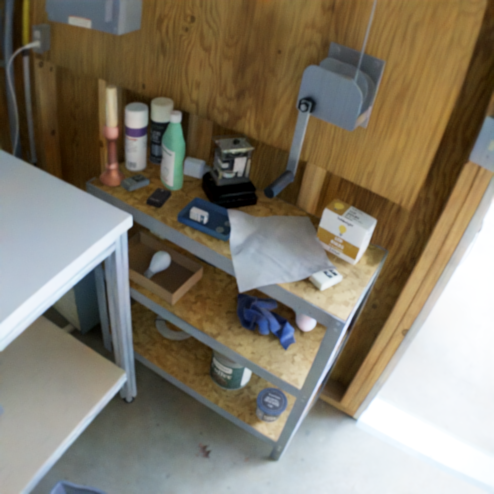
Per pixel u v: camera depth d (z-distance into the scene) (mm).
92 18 1187
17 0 1617
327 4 969
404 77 975
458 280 2458
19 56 1806
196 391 1619
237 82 1220
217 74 1238
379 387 1586
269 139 1269
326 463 1598
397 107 1026
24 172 1183
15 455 1204
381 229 1351
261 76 1172
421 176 1087
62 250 992
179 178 1290
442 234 1152
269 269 1134
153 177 1349
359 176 1183
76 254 989
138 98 1578
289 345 1373
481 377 1975
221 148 1207
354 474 1575
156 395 1711
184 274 1537
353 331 1635
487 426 1776
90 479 1419
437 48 894
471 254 2656
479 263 2604
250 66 1171
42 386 1400
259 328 1397
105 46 1388
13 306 858
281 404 1538
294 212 1321
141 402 1678
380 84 1017
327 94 977
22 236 1004
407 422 1754
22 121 2049
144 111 1241
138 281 1470
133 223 1984
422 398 1859
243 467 1549
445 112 967
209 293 1497
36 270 937
